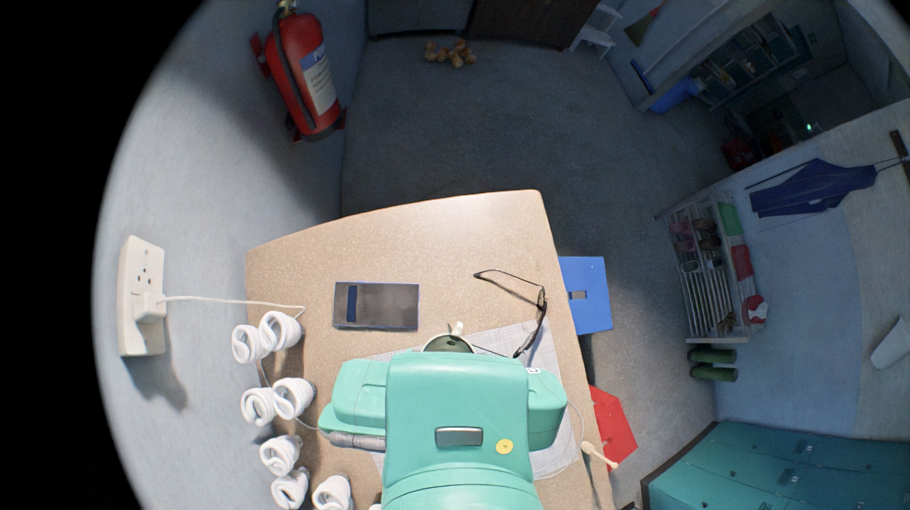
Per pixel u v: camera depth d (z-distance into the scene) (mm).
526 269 470
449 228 423
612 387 1379
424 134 1121
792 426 1103
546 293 480
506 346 438
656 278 1602
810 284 977
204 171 117
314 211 632
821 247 870
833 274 827
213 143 119
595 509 466
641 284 1542
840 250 760
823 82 1466
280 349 222
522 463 109
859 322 691
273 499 170
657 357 1534
